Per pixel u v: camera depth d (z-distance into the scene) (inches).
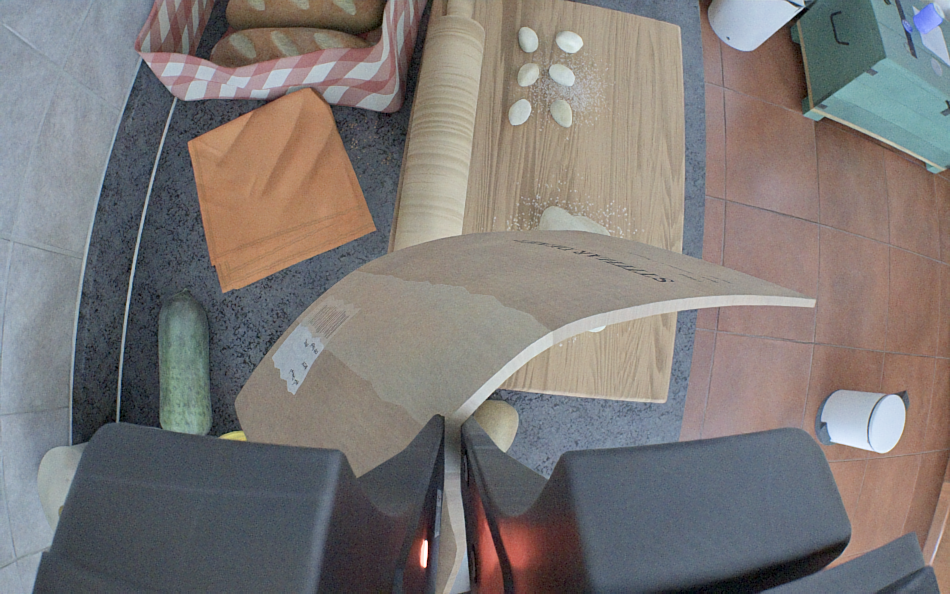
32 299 13.25
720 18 55.25
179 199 19.34
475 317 6.00
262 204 19.18
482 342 5.36
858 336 53.85
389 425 6.39
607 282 6.99
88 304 16.03
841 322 54.04
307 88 18.51
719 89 57.20
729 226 55.12
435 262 10.10
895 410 41.88
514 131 19.01
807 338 53.78
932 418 52.53
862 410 44.64
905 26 38.20
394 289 9.33
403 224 16.73
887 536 50.32
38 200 13.03
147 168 18.91
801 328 53.91
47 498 11.81
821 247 55.13
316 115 19.38
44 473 11.96
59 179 14.02
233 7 18.83
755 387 53.02
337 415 7.32
